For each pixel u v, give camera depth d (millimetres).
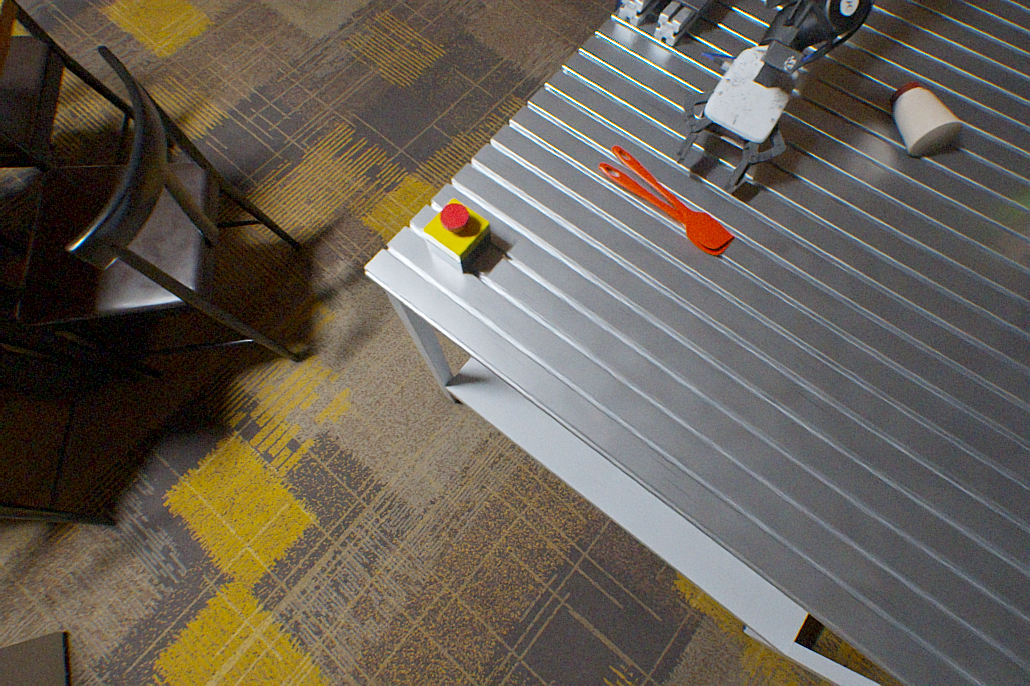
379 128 1839
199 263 1145
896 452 614
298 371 1537
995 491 601
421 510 1409
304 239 1686
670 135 778
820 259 700
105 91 1520
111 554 1366
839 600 561
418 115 1859
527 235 722
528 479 1439
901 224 719
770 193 743
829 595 562
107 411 1492
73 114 1839
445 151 1808
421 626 1314
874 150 760
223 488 1423
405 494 1423
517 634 1310
